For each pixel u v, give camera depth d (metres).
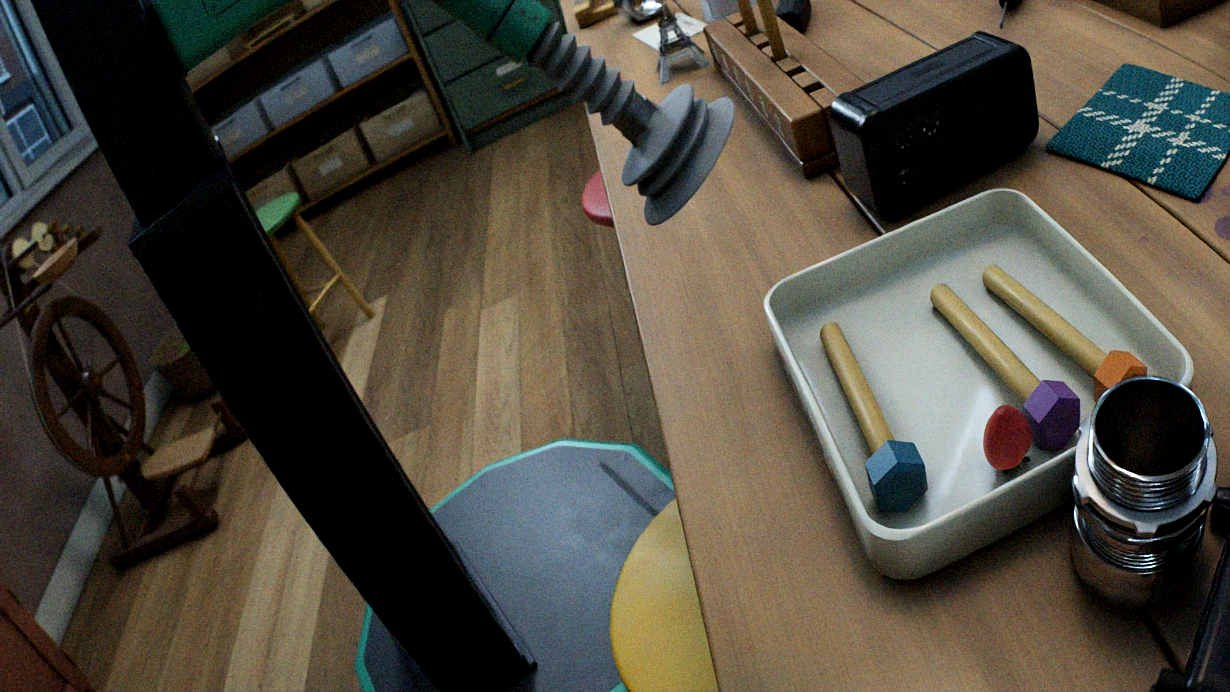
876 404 0.361
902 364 0.393
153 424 2.756
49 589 1.939
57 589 1.974
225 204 0.658
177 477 2.368
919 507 0.324
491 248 2.648
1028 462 0.314
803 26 0.823
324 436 0.765
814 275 0.443
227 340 0.688
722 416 0.428
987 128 0.478
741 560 0.351
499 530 1.205
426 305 2.523
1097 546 0.249
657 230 0.612
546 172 2.969
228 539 1.969
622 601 0.727
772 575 0.338
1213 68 0.477
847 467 0.358
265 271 0.690
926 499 0.326
